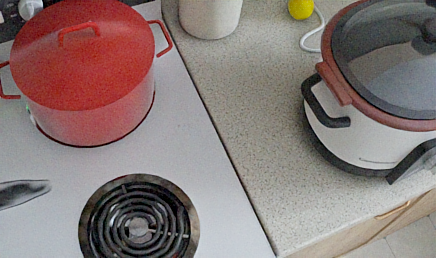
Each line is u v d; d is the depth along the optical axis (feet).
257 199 2.607
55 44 2.397
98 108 2.316
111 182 2.597
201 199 2.598
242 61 3.071
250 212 2.583
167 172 2.661
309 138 2.730
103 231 2.564
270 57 3.107
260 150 2.759
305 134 2.837
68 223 2.464
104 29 2.472
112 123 2.507
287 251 2.478
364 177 2.726
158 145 2.740
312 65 3.105
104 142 2.641
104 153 2.686
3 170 2.577
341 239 4.021
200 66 3.023
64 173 2.603
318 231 2.540
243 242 2.496
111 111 2.404
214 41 3.135
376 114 2.130
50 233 2.427
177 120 2.832
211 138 2.791
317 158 2.763
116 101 2.345
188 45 3.101
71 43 2.398
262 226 2.562
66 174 2.602
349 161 2.564
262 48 3.140
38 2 2.613
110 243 2.391
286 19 3.293
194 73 2.992
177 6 3.269
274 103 2.929
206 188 2.633
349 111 2.279
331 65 2.248
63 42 2.383
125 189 2.570
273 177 2.680
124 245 2.402
